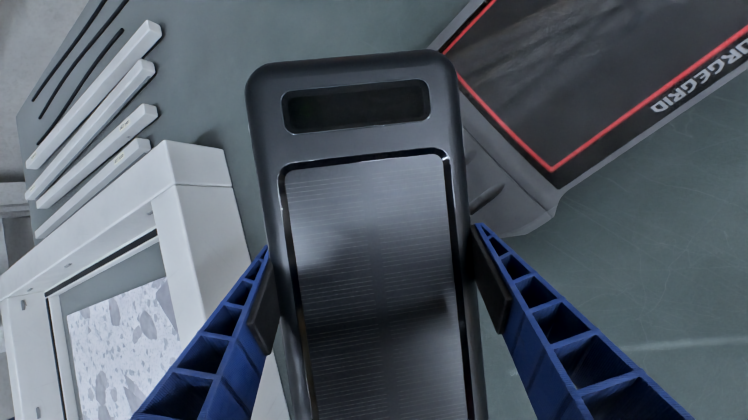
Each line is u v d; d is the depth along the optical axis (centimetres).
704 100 14.6
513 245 18.8
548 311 7.3
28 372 50.2
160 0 36.9
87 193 43.9
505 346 19.2
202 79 33.3
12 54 52.9
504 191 15.5
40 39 51.8
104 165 45.2
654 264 15.6
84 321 49.7
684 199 15.0
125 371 43.3
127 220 31.6
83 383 50.5
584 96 13.9
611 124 13.5
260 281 9.0
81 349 50.5
